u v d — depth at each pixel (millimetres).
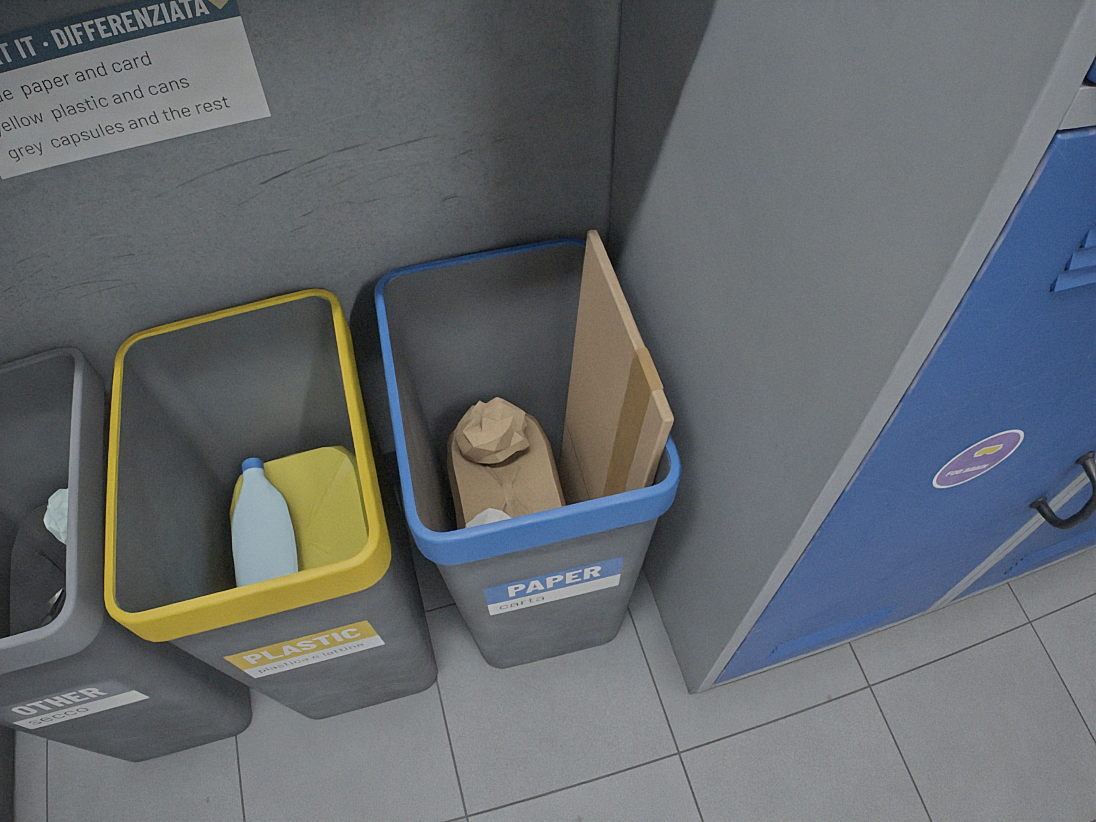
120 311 770
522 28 649
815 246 432
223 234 735
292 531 847
